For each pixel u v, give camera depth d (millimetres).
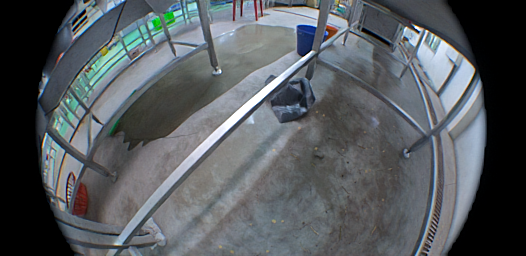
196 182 563
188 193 532
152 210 261
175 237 409
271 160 623
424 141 417
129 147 646
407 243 260
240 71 991
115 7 176
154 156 624
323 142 666
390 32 1615
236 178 579
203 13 580
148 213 250
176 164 606
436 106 897
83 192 365
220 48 1245
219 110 786
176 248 378
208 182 566
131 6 247
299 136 688
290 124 728
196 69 1045
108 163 566
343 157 617
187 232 432
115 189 480
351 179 552
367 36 1934
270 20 1851
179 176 314
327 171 584
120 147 642
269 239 434
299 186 554
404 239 288
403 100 874
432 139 341
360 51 1350
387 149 621
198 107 804
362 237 385
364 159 602
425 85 1176
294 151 645
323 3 421
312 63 722
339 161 607
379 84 969
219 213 493
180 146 661
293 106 791
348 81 950
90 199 369
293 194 537
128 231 197
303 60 595
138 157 614
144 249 329
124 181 521
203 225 458
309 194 532
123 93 978
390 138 660
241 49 1205
